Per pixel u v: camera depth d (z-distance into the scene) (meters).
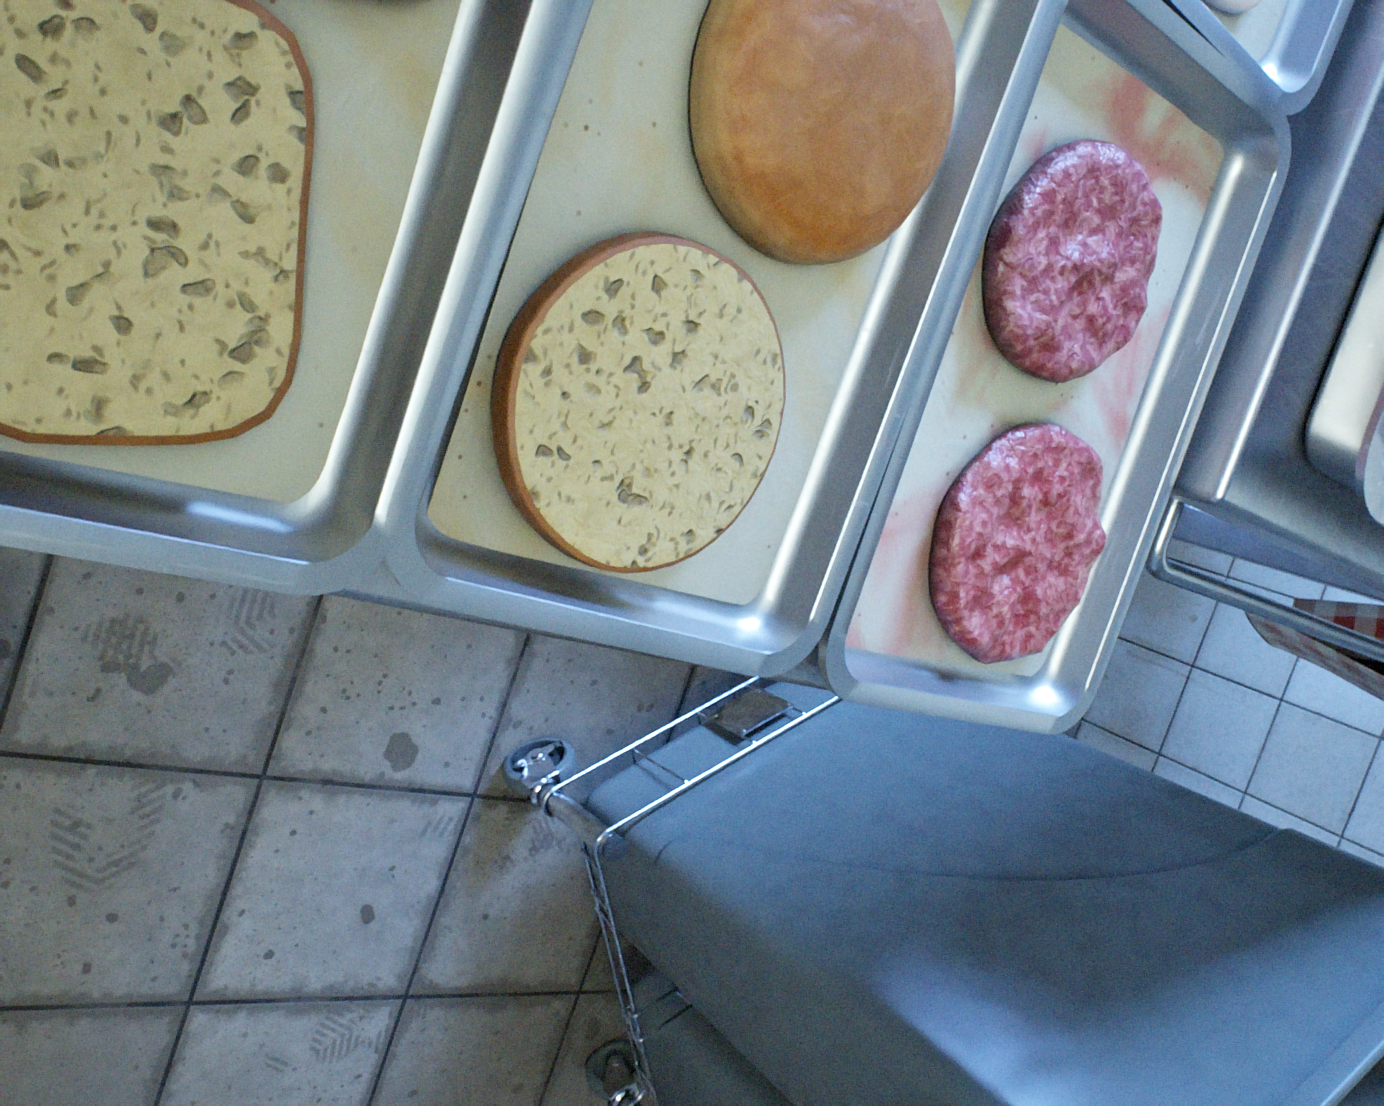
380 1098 1.511
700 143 0.379
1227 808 1.222
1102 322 0.502
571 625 0.386
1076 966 1.058
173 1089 1.345
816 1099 1.164
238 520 0.332
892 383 0.441
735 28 0.367
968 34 0.440
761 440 0.412
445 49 0.333
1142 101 0.503
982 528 0.495
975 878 1.170
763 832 1.291
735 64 0.369
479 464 0.373
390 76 0.327
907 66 0.392
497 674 1.445
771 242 0.399
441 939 1.500
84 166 0.280
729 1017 1.267
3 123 0.269
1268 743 1.938
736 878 1.232
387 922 1.448
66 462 0.307
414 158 0.337
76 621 1.158
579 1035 1.676
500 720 1.464
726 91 0.371
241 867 1.322
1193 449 0.562
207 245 0.300
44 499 0.296
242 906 1.335
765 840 1.280
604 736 1.562
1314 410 0.567
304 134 0.305
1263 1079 0.934
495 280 0.340
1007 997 1.043
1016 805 1.263
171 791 1.255
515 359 0.353
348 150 0.326
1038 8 0.431
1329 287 0.554
